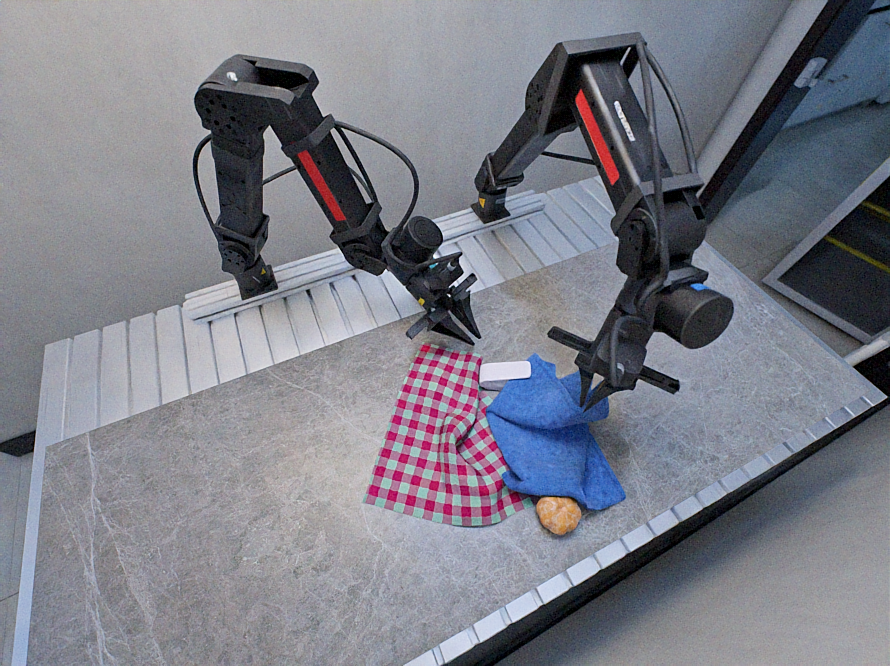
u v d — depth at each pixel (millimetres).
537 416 595
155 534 551
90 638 487
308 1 772
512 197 920
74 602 507
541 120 512
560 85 457
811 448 1334
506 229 904
